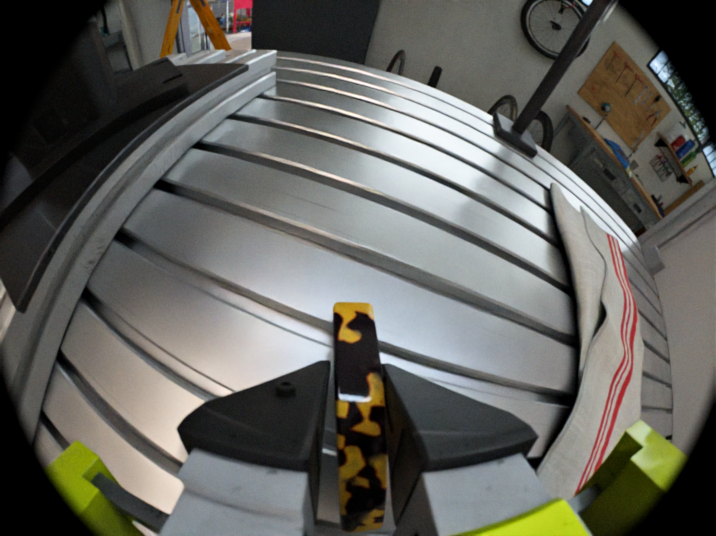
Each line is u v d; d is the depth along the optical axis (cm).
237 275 10.6
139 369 7.6
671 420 11.9
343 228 12.9
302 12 100.2
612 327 12.2
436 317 11.8
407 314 11.5
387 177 15.4
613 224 25.1
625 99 72.9
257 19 108.2
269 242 11.7
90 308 7.9
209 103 13.4
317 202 13.3
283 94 18.5
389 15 103.2
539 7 59.6
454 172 17.5
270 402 5.0
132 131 7.6
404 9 96.5
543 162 24.5
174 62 14.7
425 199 15.2
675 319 17.9
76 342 6.6
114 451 5.3
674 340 17.1
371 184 14.8
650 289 22.1
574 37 10.3
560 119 120.9
